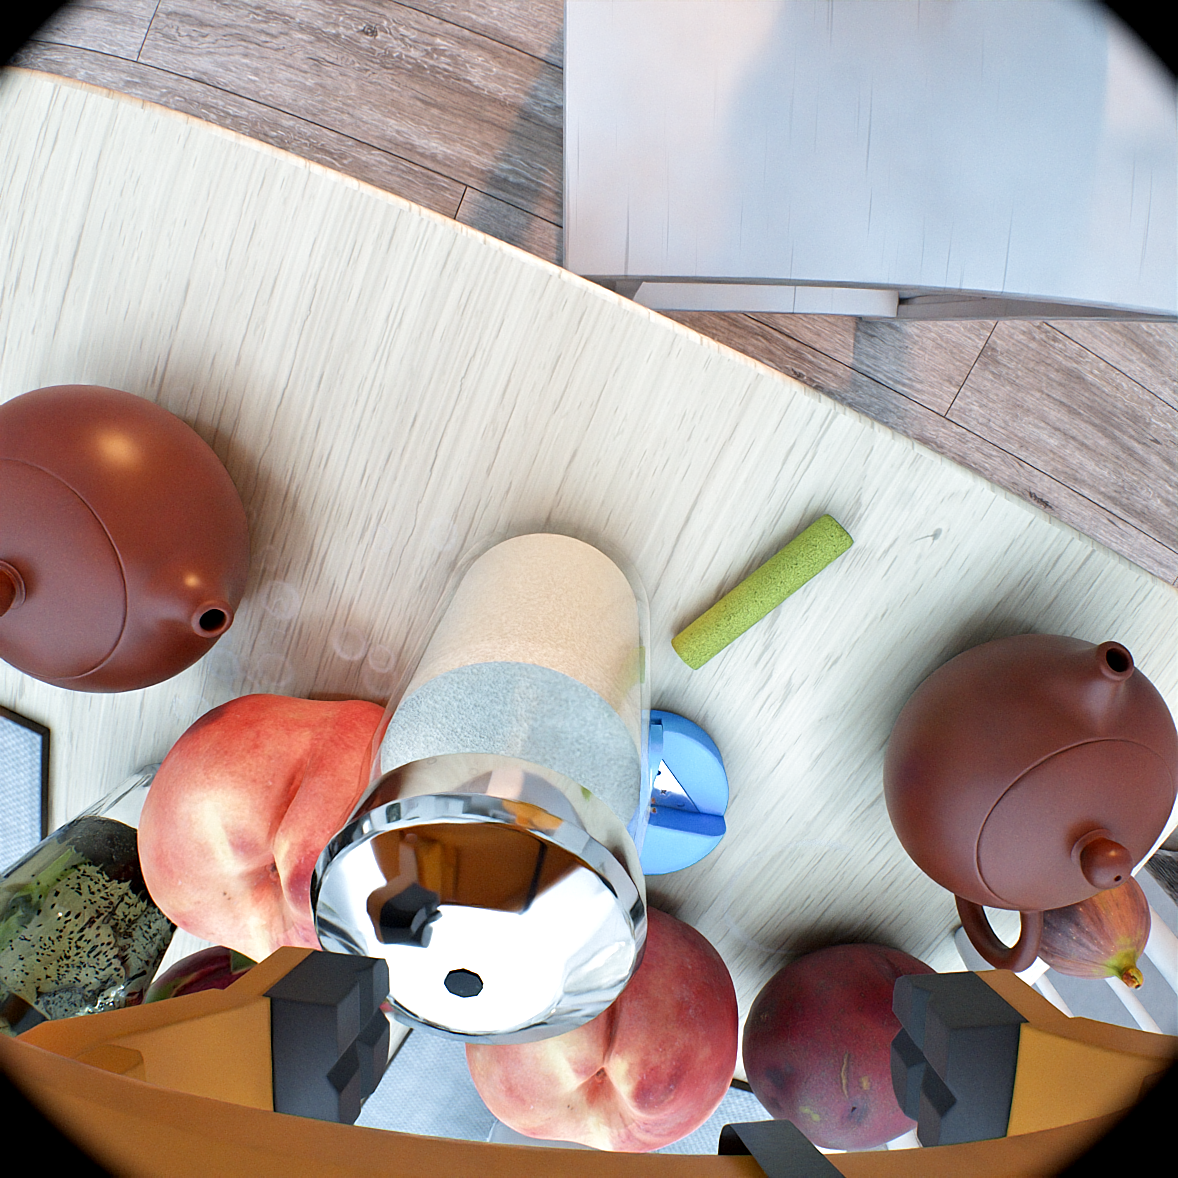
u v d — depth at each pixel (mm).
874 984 226
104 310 192
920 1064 74
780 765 236
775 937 265
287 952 84
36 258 186
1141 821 164
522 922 90
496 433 201
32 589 152
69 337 195
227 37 770
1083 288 301
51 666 164
